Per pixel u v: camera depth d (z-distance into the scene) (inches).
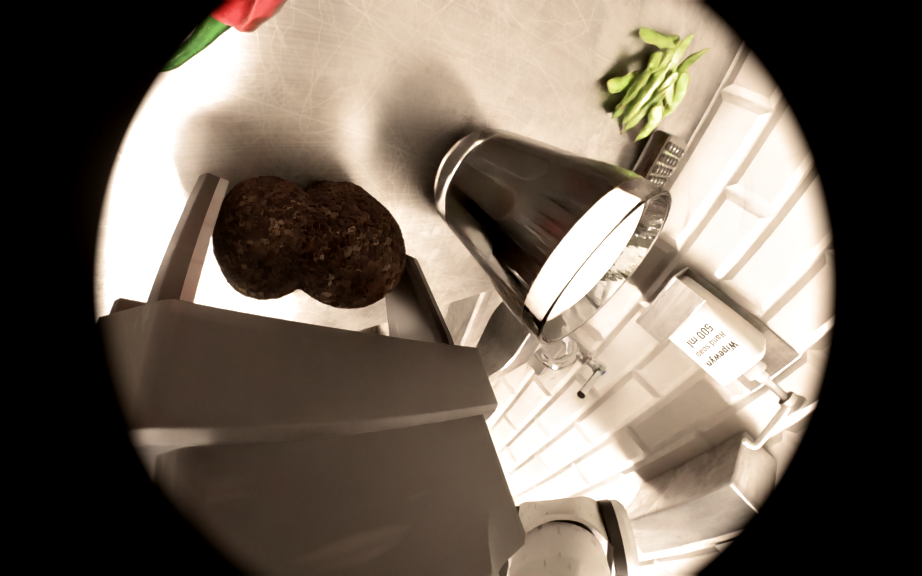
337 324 7.18
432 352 3.35
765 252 12.12
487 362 24.35
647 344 18.40
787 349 11.77
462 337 15.18
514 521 2.77
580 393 17.49
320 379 2.12
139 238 3.33
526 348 24.15
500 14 4.37
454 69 4.66
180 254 2.15
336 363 2.31
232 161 3.61
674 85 8.42
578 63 6.08
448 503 2.36
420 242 7.07
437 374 3.18
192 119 2.97
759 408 13.25
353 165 4.81
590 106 7.36
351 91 3.99
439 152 5.68
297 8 2.88
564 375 24.91
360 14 3.33
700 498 12.33
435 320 4.64
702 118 13.08
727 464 12.56
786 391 12.05
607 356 21.11
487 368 23.96
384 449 2.26
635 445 20.34
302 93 3.61
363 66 3.84
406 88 4.44
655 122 8.38
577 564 5.54
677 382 17.18
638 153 10.93
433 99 4.84
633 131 9.57
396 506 2.02
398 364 2.84
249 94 3.22
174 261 2.07
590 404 23.35
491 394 3.74
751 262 12.74
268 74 3.20
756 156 11.49
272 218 3.20
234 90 3.07
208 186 2.89
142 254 3.47
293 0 2.79
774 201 11.34
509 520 2.73
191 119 2.96
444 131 5.42
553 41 5.32
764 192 11.60
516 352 23.58
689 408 16.66
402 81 4.32
